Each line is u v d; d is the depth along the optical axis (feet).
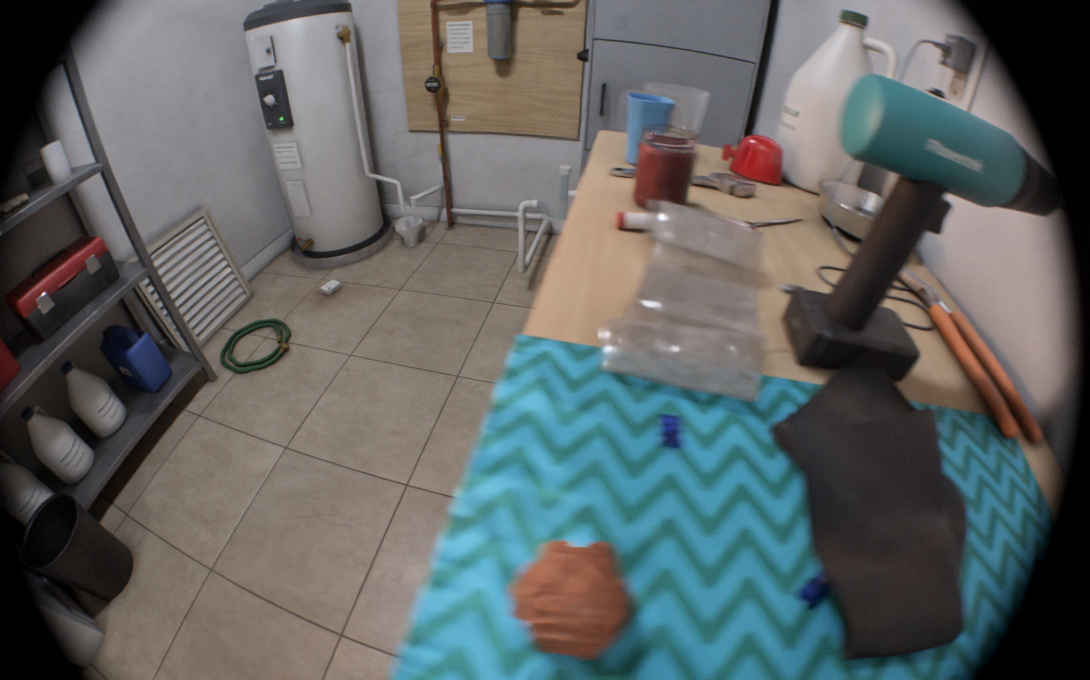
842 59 1.431
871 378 0.829
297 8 4.108
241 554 3.169
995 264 0.985
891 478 0.641
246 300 5.984
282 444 4.107
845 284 0.817
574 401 0.817
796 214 1.599
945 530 0.505
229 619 2.716
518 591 0.478
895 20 1.417
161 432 4.071
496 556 0.590
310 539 3.366
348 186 6.151
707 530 0.616
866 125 0.559
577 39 5.248
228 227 5.789
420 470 3.978
